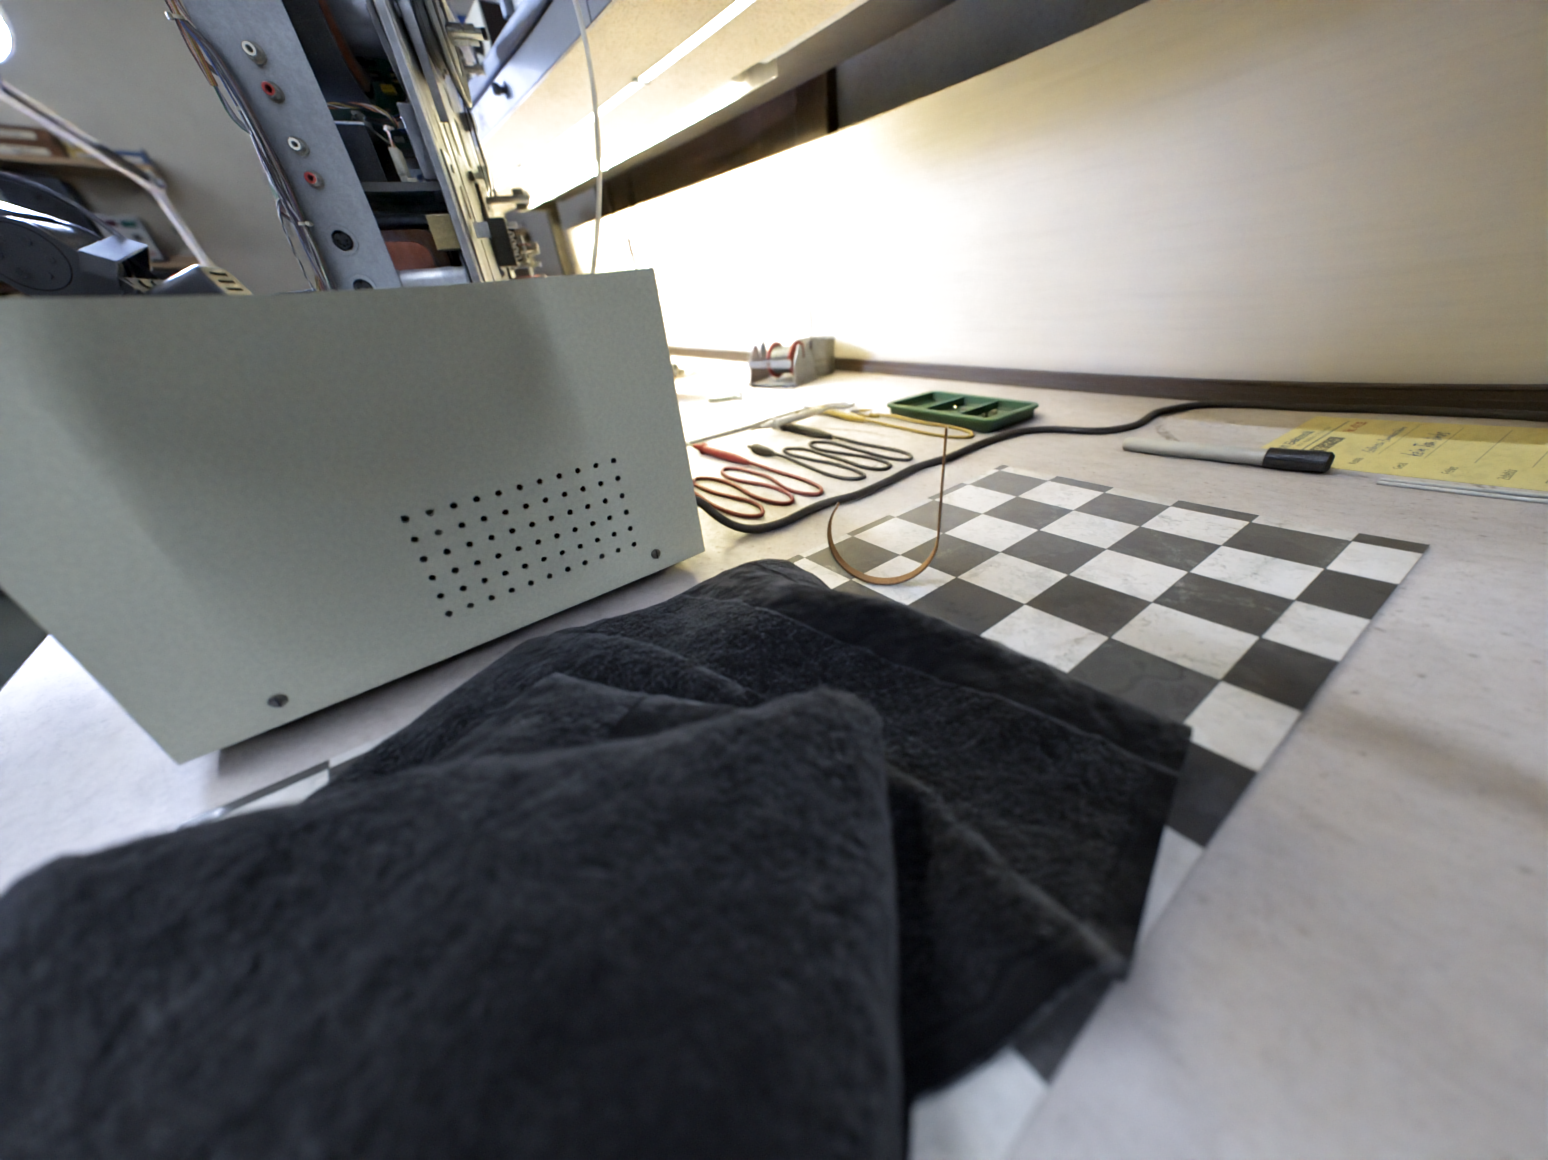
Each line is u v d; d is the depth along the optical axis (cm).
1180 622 27.4
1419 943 15.1
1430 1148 12.1
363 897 12.6
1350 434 47.7
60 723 29.5
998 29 73.4
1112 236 64.0
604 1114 9.8
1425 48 45.7
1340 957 14.9
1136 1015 14.0
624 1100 9.9
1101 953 13.5
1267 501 38.4
